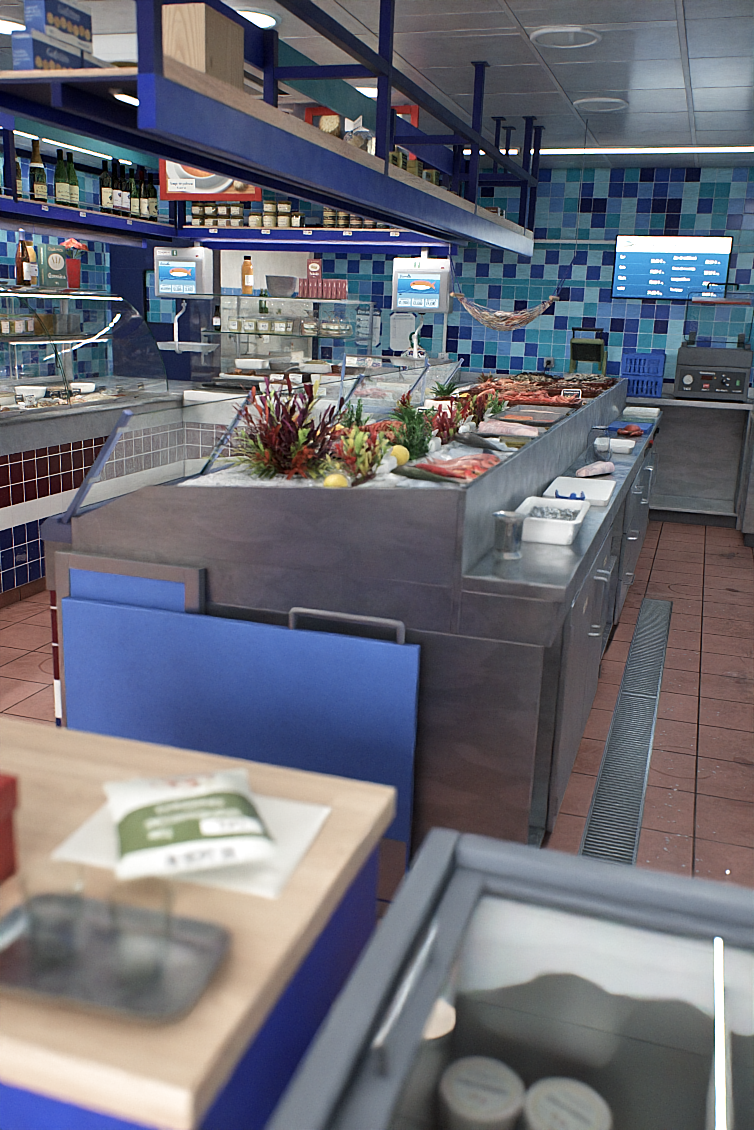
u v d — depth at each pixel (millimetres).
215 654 2418
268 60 3421
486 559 2403
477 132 4579
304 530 2343
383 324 8384
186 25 2682
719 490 7855
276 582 2397
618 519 4426
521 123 5935
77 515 2551
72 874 1069
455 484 2575
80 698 2570
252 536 2387
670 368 7778
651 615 5183
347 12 3816
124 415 2421
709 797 3233
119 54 4284
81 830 1157
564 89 4996
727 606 5390
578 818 3064
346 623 2364
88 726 2583
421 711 2357
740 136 6109
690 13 3683
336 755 2381
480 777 2350
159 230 6343
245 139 2395
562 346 7985
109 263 9017
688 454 7864
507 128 6067
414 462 2916
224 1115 881
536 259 7895
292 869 1093
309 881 1072
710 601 5473
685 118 5613
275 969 934
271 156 2540
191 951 949
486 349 8172
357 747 2358
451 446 3287
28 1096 849
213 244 6792
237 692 2424
